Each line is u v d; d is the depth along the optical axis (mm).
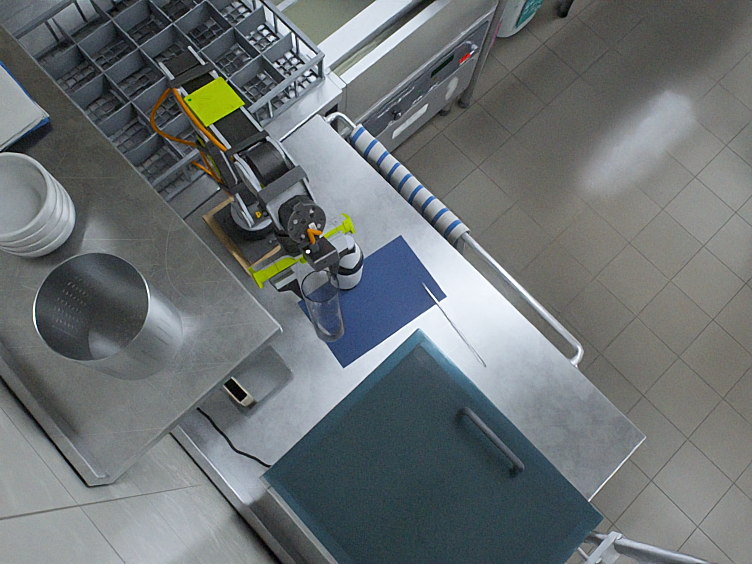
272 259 1023
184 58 1038
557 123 2512
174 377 677
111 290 679
